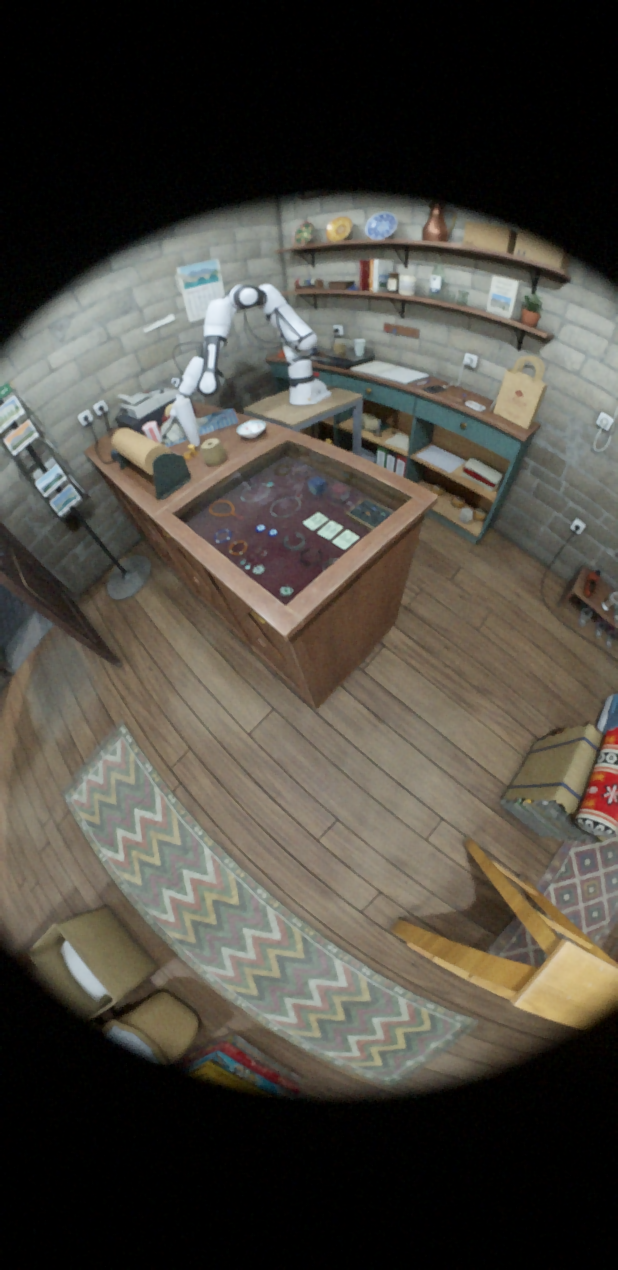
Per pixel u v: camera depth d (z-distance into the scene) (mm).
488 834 1261
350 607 963
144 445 804
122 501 1444
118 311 802
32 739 1432
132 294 770
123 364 1091
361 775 1411
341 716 1533
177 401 953
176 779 1392
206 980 924
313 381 1163
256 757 1450
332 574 758
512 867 1176
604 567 1554
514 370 982
